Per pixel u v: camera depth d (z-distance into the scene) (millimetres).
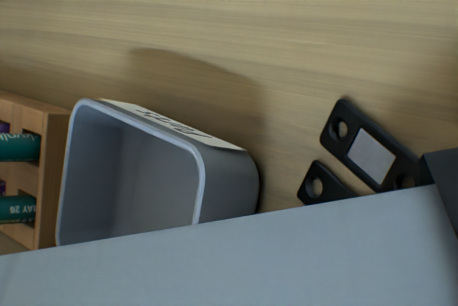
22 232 389
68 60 394
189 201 312
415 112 233
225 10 300
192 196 310
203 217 261
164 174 325
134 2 348
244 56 291
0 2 458
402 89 236
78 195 334
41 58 417
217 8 303
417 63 232
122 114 294
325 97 261
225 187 265
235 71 295
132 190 342
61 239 335
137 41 346
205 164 258
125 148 340
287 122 275
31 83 427
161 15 332
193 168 309
